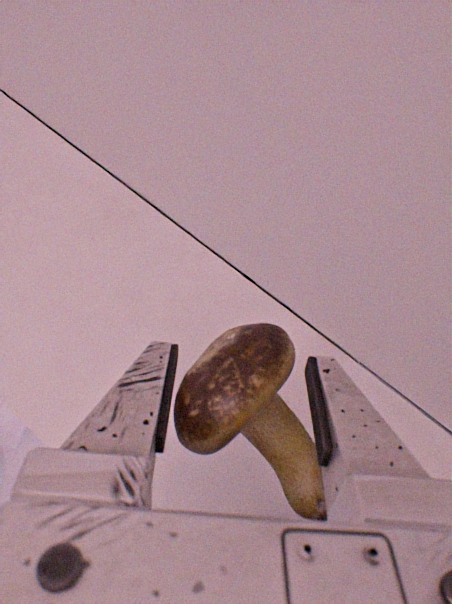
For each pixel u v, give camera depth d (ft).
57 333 0.757
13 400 0.704
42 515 0.225
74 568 0.202
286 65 0.478
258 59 0.496
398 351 0.705
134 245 0.845
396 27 0.384
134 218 0.869
